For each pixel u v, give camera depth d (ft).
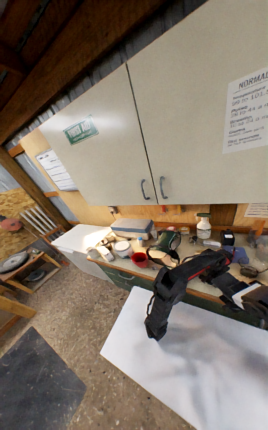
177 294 1.209
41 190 6.977
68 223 8.253
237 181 1.562
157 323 1.533
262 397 1.228
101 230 4.858
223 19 0.915
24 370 3.565
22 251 6.830
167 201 2.200
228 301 1.374
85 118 1.811
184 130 1.439
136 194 2.385
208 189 1.773
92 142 2.027
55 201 7.181
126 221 3.941
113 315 4.276
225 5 0.878
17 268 5.435
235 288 1.076
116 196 2.651
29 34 2.578
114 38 2.001
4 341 4.370
